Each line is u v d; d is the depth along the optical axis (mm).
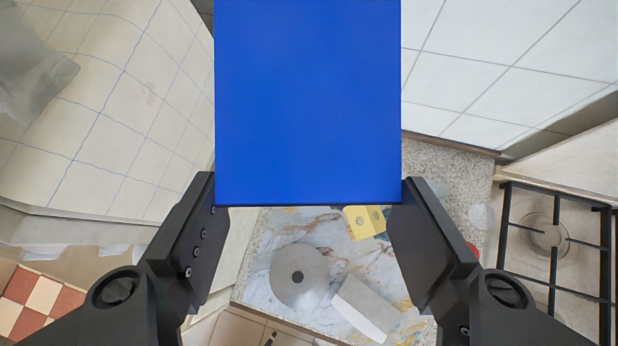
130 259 475
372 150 90
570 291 564
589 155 472
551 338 55
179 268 62
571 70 373
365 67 90
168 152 347
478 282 59
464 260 61
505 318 52
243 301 616
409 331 568
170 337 66
